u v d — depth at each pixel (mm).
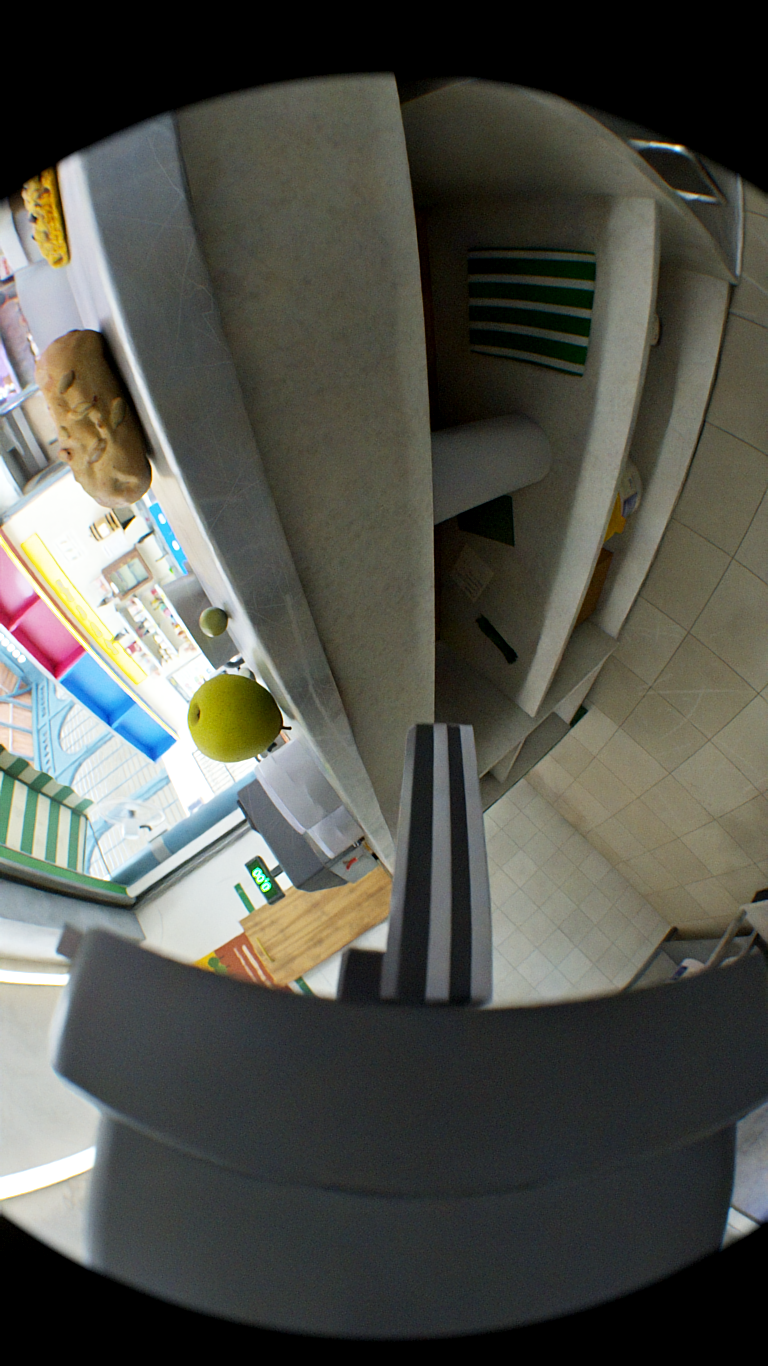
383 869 1827
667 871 1326
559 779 1742
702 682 809
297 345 92
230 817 2086
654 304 156
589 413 300
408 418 142
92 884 1566
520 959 1546
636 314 173
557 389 306
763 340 208
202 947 1674
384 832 504
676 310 257
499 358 326
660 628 849
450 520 620
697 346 282
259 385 97
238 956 1646
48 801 1758
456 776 74
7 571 2620
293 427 117
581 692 1115
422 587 236
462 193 131
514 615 644
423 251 241
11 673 8792
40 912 1052
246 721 282
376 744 344
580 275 169
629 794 1332
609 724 1238
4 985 805
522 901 1705
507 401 368
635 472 547
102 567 3503
